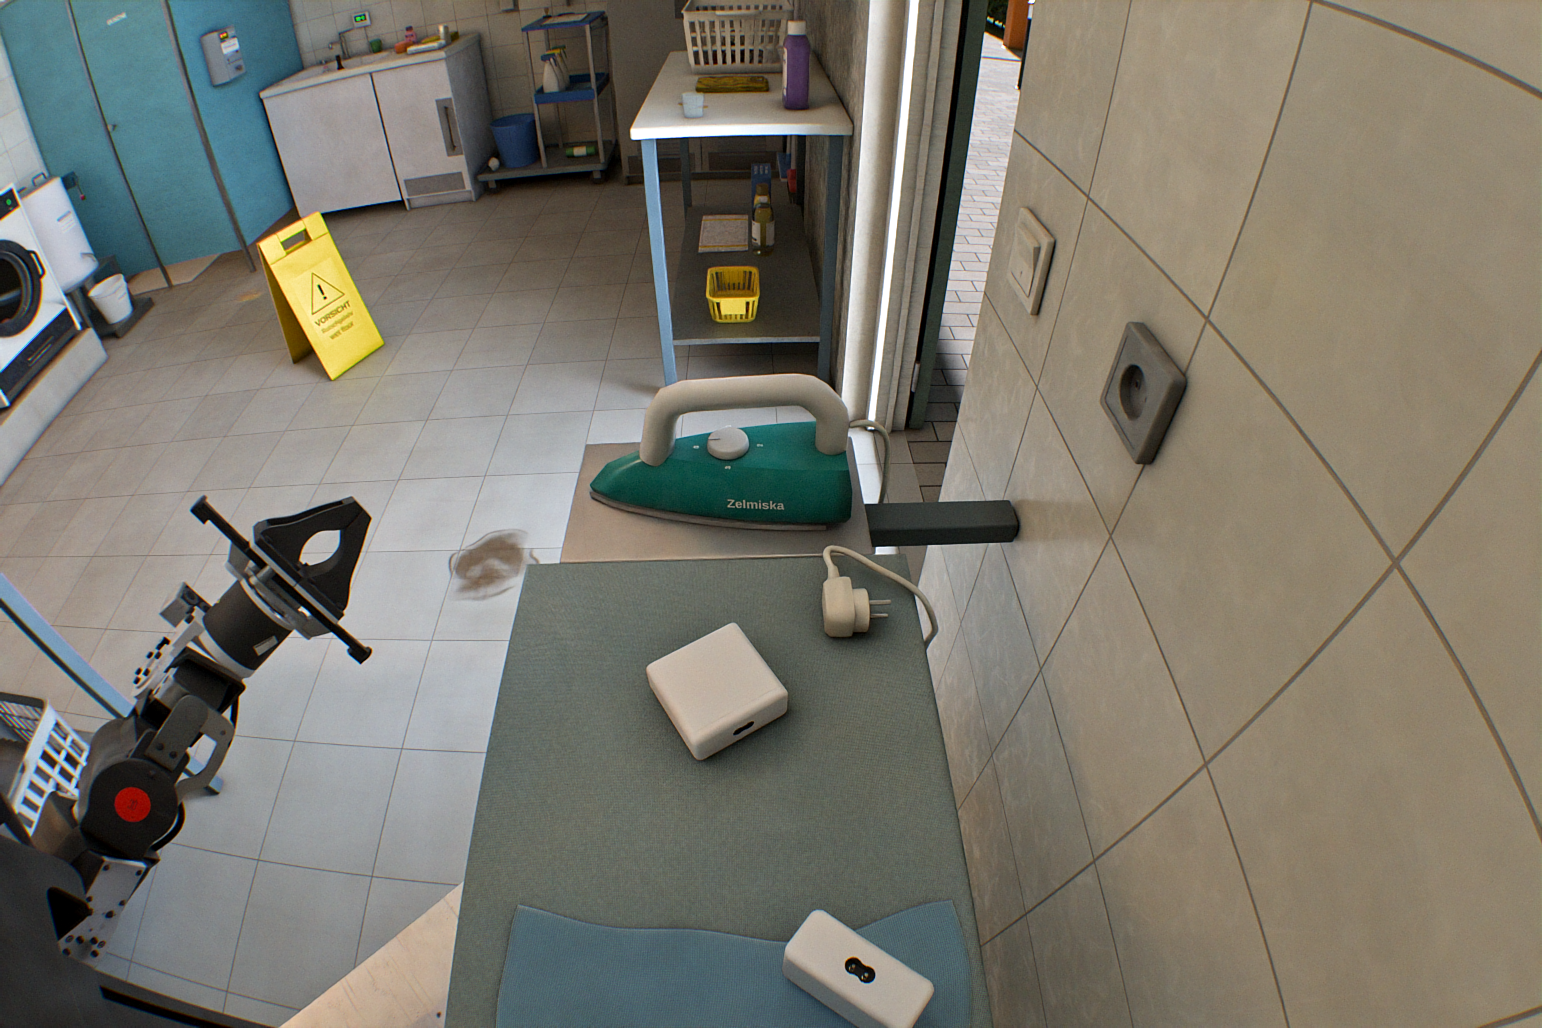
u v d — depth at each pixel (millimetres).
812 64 2247
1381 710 252
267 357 2564
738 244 2635
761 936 417
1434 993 187
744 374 2396
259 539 405
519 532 1878
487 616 1679
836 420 636
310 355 2554
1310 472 304
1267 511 340
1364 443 265
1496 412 189
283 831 1251
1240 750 358
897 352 1965
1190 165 378
